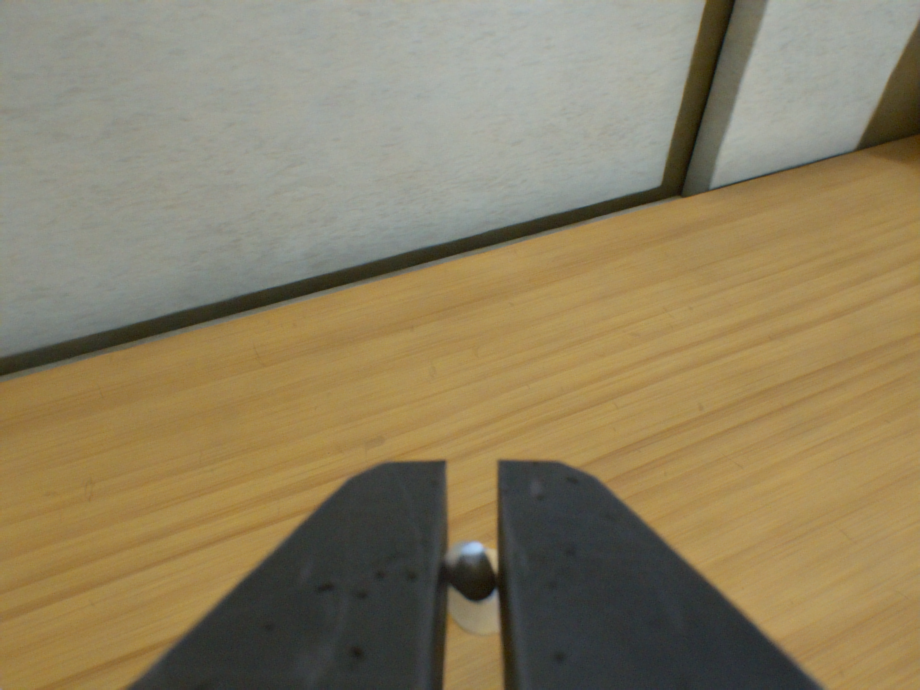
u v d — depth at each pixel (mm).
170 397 382
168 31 345
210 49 359
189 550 307
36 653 273
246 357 406
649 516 315
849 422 356
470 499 325
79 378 396
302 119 408
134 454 351
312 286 504
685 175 592
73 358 444
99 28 331
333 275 505
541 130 490
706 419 360
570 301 440
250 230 447
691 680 55
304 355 406
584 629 61
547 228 566
